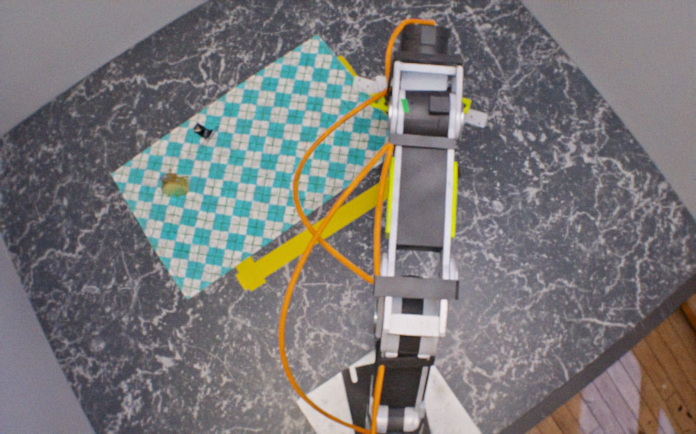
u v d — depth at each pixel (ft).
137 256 3.479
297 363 3.304
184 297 3.411
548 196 3.522
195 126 3.599
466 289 3.391
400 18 3.857
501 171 3.568
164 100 3.740
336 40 3.821
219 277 3.438
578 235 3.457
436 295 1.937
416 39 2.273
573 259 3.421
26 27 3.073
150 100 3.744
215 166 3.599
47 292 3.430
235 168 3.593
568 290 3.374
